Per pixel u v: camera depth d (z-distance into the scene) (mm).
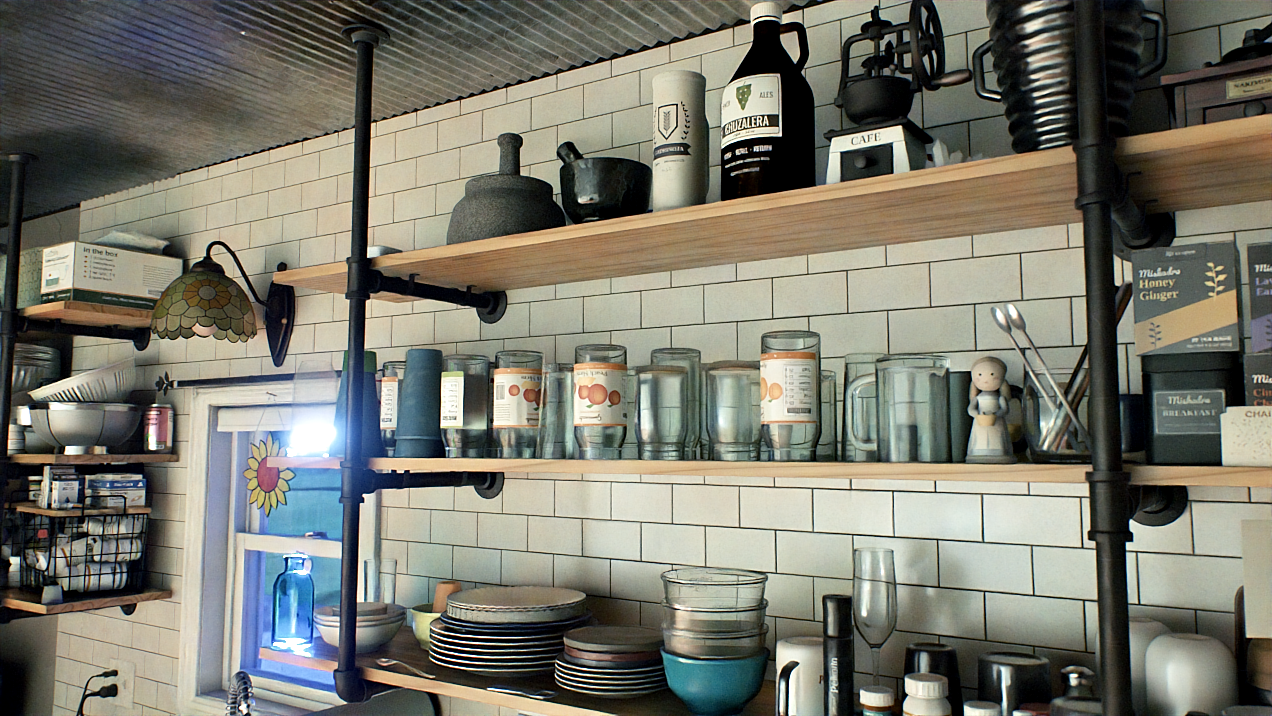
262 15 1600
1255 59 1004
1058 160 1032
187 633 2333
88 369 2723
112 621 2550
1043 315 1314
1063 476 1005
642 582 1639
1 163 2433
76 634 2646
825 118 1517
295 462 1705
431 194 2001
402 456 1562
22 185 2338
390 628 1673
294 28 1650
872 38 1249
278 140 2247
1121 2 1119
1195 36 1237
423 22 1630
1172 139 973
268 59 1785
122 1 1544
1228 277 951
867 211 1235
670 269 1635
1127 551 1236
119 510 2327
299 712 2150
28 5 1570
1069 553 1273
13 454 2304
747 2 1542
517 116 1883
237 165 2397
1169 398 970
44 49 1740
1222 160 1014
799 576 1482
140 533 2353
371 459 1596
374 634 1654
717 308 1599
